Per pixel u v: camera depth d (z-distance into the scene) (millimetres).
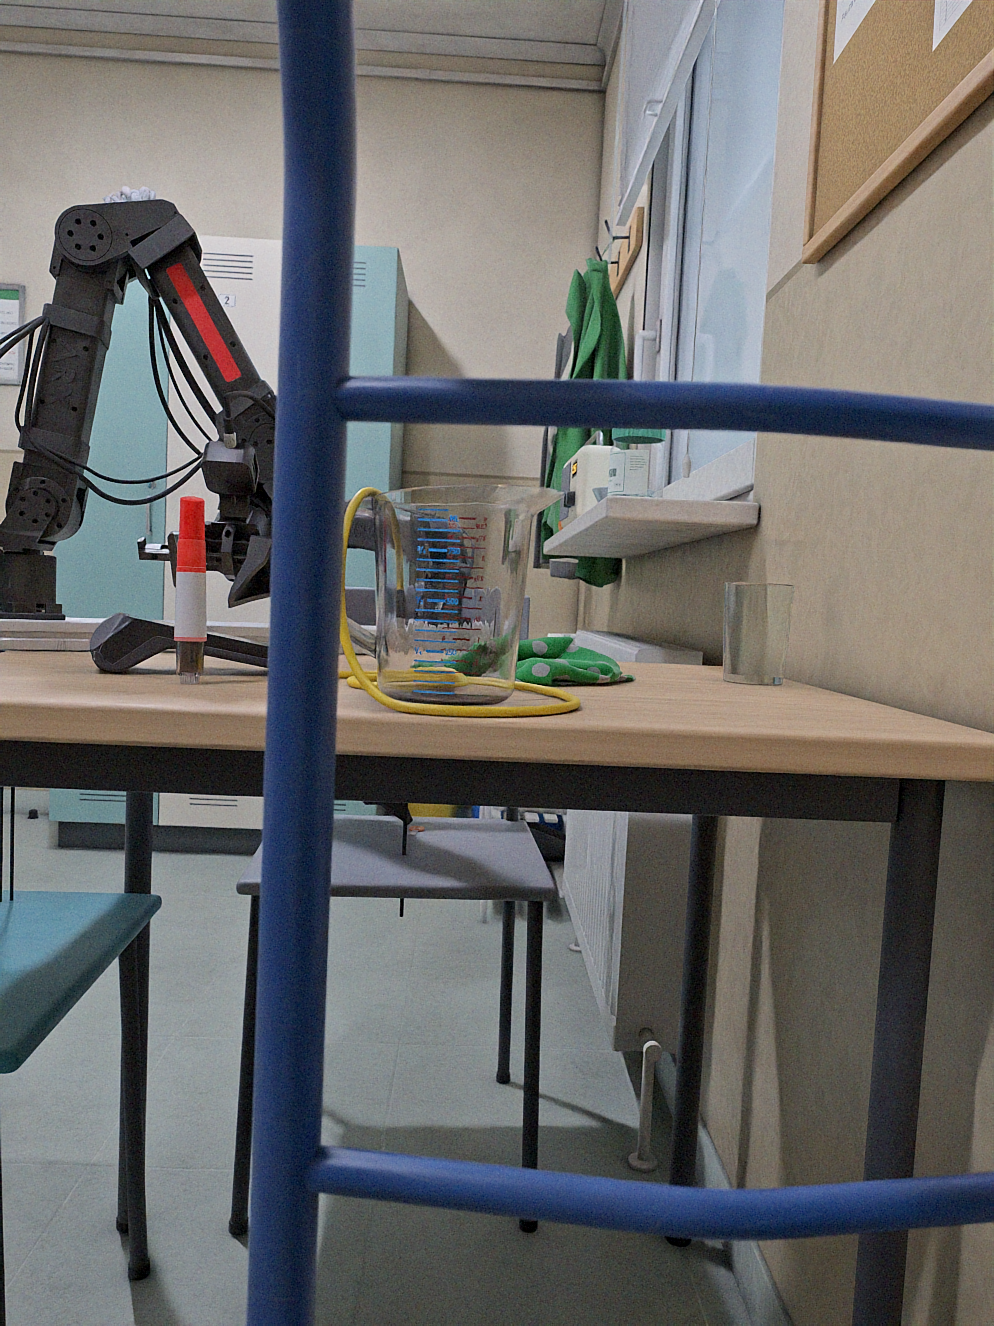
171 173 3202
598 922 1651
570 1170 1401
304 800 336
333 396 330
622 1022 1444
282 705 334
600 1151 1453
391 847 1380
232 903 2502
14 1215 1244
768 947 1145
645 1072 1410
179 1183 1327
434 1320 1099
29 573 960
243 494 940
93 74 3172
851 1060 894
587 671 862
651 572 2003
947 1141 716
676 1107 1243
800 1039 1027
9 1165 1349
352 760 632
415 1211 1291
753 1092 1177
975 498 718
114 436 2799
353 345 2801
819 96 1057
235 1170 1228
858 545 932
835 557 990
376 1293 1137
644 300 2280
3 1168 1341
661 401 316
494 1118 1531
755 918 1200
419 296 3256
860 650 916
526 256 3258
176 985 1977
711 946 1400
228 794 631
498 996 2000
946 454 766
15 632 950
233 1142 1431
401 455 3248
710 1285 1177
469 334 3271
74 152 3188
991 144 718
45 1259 1167
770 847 1155
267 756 339
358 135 3212
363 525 1329
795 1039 1042
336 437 332
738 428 320
